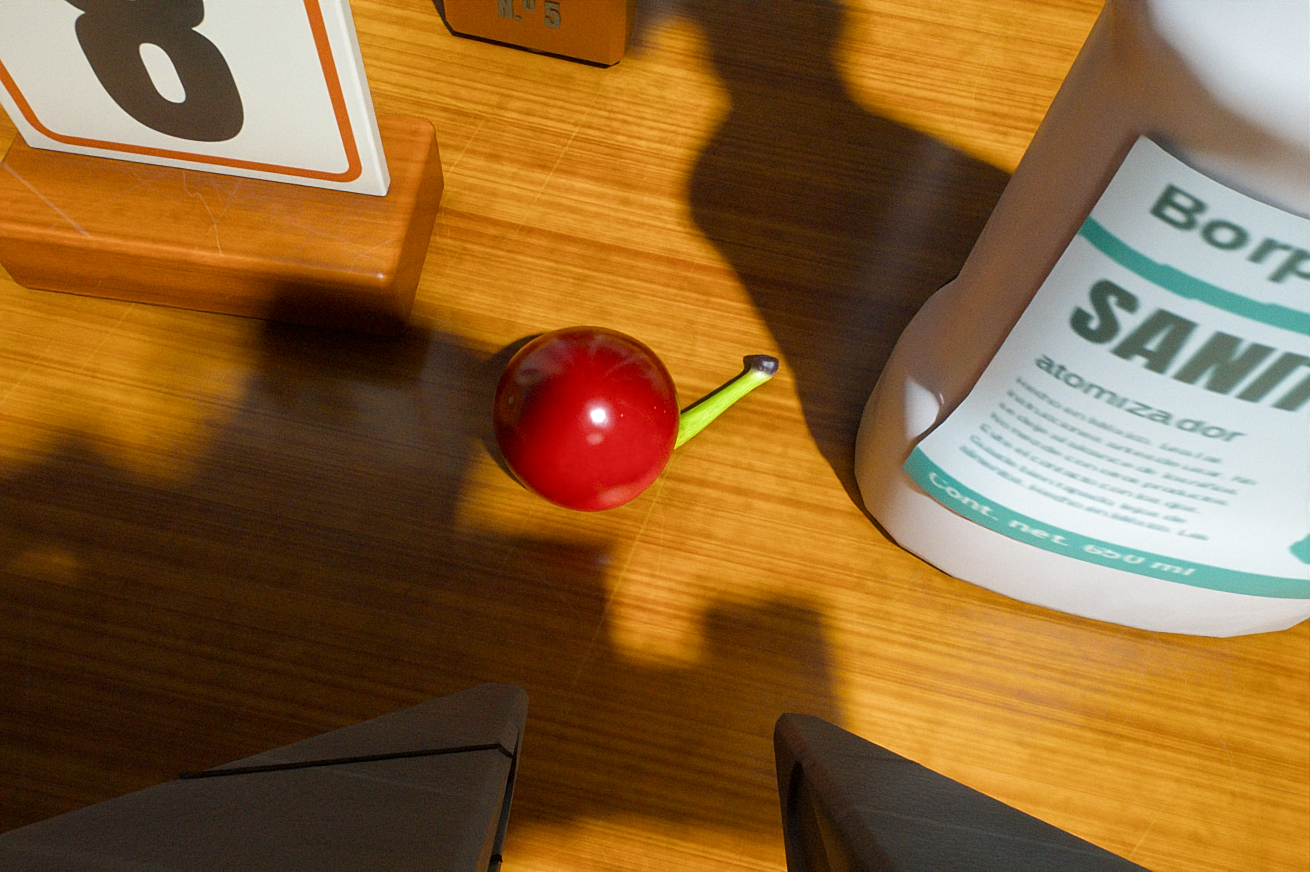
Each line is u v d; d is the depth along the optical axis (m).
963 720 0.193
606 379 0.182
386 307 0.213
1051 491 0.169
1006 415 0.162
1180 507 0.163
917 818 0.076
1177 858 0.185
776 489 0.213
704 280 0.237
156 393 0.214
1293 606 0.186
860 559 0.207
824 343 0.231
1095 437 0.155
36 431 0.208
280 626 0.193
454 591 0.198
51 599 0.193
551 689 0.191
